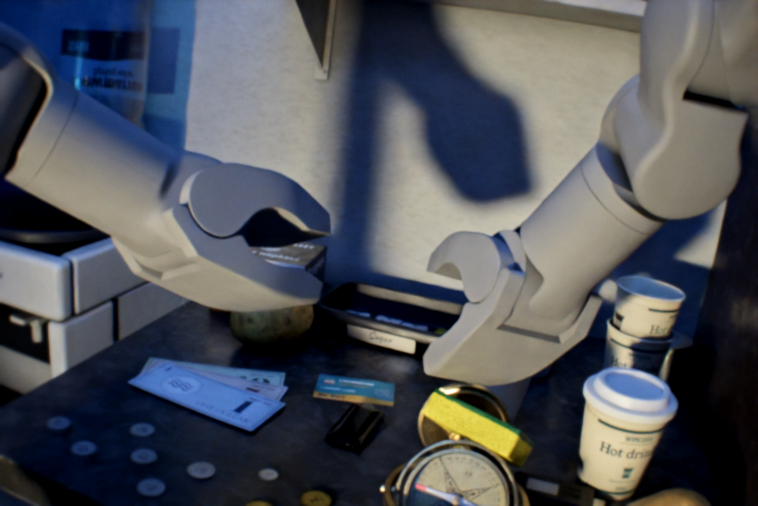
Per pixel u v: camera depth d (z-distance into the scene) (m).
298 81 1.012
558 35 0.900
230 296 0.429
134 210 0.365
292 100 1.021
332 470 0.579
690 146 0.334
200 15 1.030
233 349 0.789
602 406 0.551
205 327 0.838
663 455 0.659
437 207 1.000
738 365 0.637
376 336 0.841
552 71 0.913
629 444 0.549
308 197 0.450
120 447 0.557
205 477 0.536
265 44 1.012
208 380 0.700
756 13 0.267
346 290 0.954
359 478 0.572
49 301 0.769
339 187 1.033
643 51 0.342
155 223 0.373
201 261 0.381
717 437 0.651
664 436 0.699
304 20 0.892
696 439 0.697
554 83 0.916
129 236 0.378
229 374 0.725
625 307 0.735
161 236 0.376
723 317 0.736
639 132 0.356
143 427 0.593
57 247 0.865
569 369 0.853
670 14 0.307
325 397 0.706
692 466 0.640
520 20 0.909
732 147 0.335
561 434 0.687
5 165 0.328
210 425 0.620
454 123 0.966
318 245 0.958
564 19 0.871
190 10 1.032
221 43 1.031
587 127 0.918
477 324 0.439
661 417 0.538
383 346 0.847
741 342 0.644
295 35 0.997
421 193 1.001
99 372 0.680
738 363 0.639
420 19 0.944
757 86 0.308
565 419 0.720
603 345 0.948
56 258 0.771
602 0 0.692
